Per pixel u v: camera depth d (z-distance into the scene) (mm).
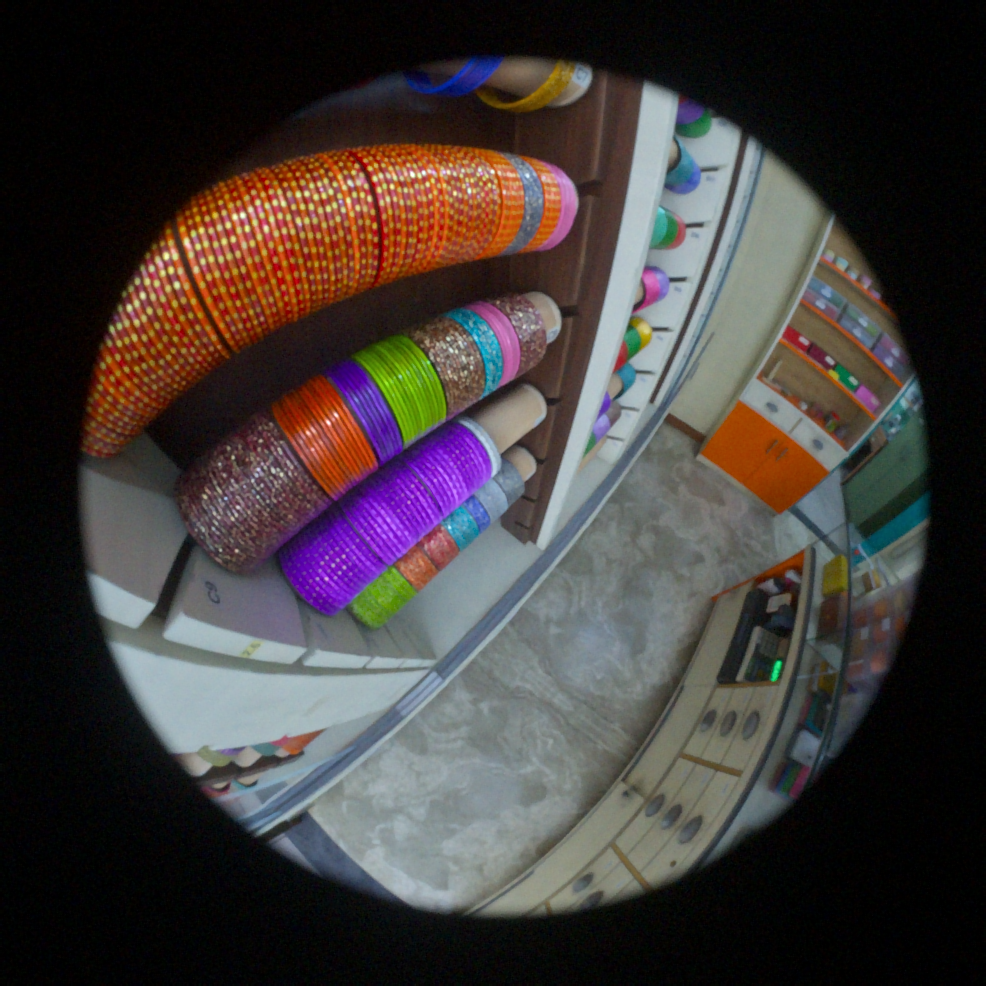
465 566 559
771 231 773
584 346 231
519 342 176
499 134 123
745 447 1573
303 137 60
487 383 174
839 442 1019
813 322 907
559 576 1445
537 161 97
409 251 85
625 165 103
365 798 737
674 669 1134
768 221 744
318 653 133
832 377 879
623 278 165
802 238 655
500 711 1053
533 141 109
